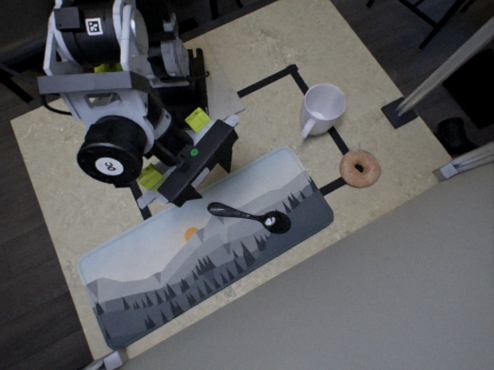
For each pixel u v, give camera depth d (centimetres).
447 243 23.0
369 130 63.9
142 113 29.4
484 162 51.9
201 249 57.3
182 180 34.4
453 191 42.8
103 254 57.3
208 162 35.3
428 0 180.3
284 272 54.7
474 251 18.9
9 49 120.2
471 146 148.1
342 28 71.1
